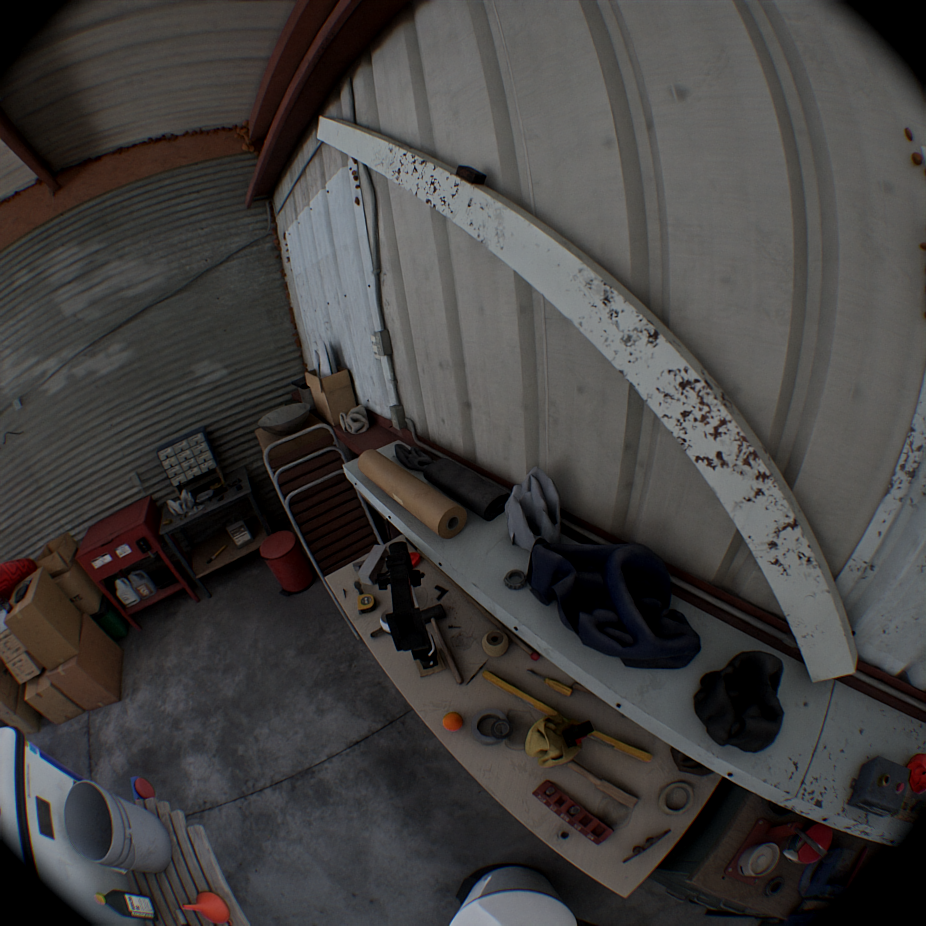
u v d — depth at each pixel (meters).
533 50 0.379
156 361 1.969
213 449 2.494
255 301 2.344
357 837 0.843
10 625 0.646
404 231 1.008
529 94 0.460
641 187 0.450
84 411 1.624
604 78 0.337
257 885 0.468
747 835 0.220
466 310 0.945
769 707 0.330
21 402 1.149
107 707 1.139
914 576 0.179
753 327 0.398
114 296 1.551
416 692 0.948
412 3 0.442
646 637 0.507
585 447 0.807
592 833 0.446
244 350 2.418
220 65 0.793
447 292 0.995
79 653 1.090
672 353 0.468
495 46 0.437
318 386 1.831
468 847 0.804
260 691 1.569
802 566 0.360
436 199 0.720
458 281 0.918
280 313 2.504
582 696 0.851
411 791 1.083
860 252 0.185
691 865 0.246
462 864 0.724
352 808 0.986
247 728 1.328
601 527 0.858
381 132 0.847
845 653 0.270
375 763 1.221
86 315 1.437
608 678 0.549
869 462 0.271
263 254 2.230
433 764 1.213
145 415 2.013
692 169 0.344
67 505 1.626
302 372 2.814
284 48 0.775
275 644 1.899
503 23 0.358
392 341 1.372
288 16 0.603
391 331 1.347
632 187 0.453
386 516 1.222
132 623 1.802
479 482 1.128
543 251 0.576
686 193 0.376
